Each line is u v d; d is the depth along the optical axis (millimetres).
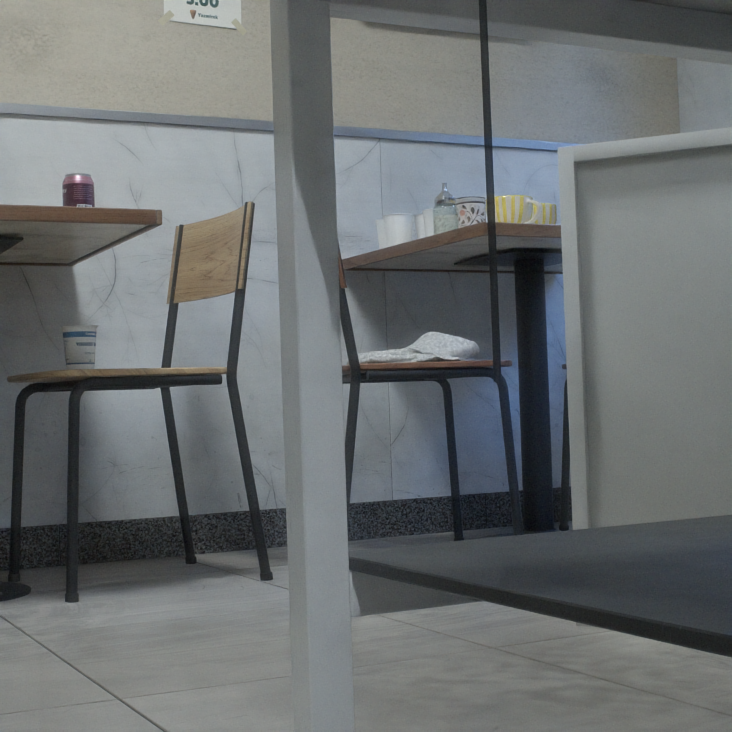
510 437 2866
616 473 2015
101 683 1718
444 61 3605
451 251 3118
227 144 3300
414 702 1551
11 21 3059
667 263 1982
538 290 3225
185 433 3220
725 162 1944
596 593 857
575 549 1107
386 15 1171
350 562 1113
